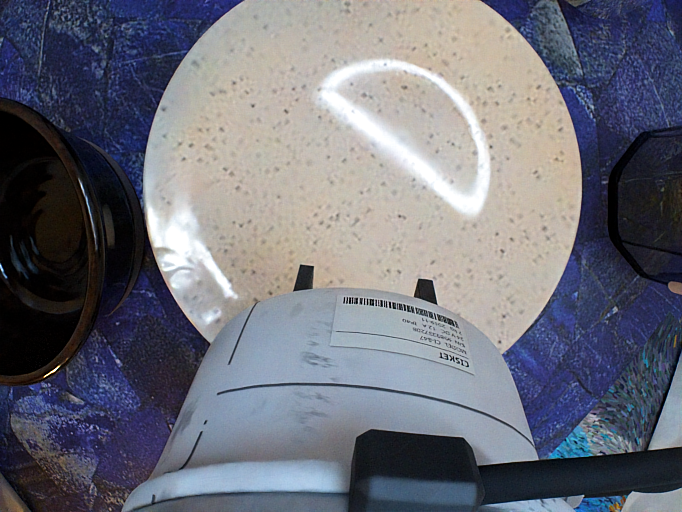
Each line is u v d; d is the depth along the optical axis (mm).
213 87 184
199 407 68
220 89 185
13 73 196
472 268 202
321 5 177
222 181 196
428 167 196
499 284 199
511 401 74
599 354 218
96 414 226
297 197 198
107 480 234
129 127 201
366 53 187
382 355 70
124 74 197
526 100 182
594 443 227
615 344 217
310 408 61
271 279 204
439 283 204
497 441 61
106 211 159
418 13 178
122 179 194
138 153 203
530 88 180
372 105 192
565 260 188
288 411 60
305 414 60
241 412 62
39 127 139
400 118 192
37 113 140
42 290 207
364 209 199
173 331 217
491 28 174
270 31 179
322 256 202
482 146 193
